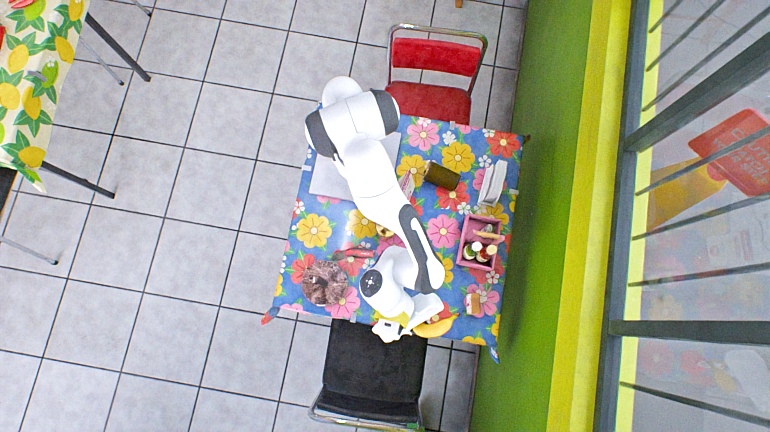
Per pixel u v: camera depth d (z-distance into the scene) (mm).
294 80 2582
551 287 1421
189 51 2604
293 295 1617
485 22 2674
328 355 1869
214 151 2495
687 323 845
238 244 2402
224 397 2258
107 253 2380
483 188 1697
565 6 1837
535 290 1570
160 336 2307
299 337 2319
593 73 1394
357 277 1633
